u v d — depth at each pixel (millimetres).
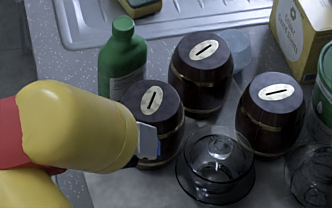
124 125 738
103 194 1115
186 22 1352
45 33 1318
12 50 2526
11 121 665
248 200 1125
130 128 749
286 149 1142
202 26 1346
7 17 2622
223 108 1233
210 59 1141
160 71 1277
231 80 1175
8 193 657
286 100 1099
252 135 1118
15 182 663
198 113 1193
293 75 1288
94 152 694
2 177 665
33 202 654
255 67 1296
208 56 1145
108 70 1127
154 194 1121
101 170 744
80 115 657
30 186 663
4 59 2499
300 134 1210
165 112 1071
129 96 1087
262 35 1346
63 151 654
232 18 1365
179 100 1087
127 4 1346
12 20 2615
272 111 1084
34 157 658
